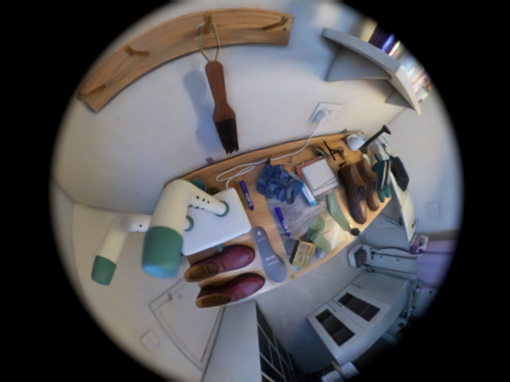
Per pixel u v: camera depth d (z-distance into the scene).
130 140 0.149
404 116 0.308
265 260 0.340
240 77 0.151
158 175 0.311
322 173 0.426
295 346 0.669
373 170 0.434
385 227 0.722
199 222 0.299
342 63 0.109
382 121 0.447
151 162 0.245
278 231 0.376
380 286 0.567
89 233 0.136
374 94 0.213
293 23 0.053
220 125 0.219
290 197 0.377
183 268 0.702
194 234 0.289
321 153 0.443
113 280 0.159
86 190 0.122
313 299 0.945
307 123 0.358
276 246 0.362
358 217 0.373
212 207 0.204
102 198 0.203
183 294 0.532
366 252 0.938
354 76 0.109
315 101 0.255
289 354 0.587
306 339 0.711
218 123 0.202
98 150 0.098
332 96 0.239
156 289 0.360
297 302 0.940
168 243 0.052
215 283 0.313
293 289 0.996
